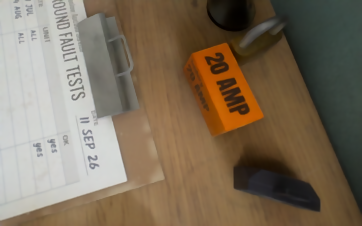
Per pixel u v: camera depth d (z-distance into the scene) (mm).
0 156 234
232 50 245
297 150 253
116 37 263
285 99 271
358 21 215
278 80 278
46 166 233
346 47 230
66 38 277
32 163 233
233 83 231
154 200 232
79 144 241
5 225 218
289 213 234
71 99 255
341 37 233
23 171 231
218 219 230
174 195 234
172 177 240
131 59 252
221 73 234
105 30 270
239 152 250
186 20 297
